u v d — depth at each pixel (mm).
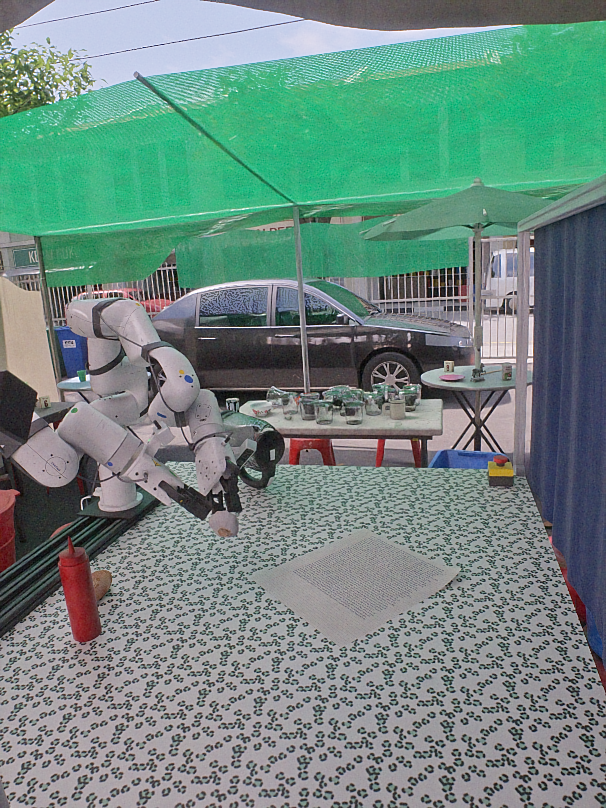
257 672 899
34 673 920
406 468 1785
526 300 1553
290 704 824
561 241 1191
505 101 2347
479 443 3893
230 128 2677
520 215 2893
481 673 858
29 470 853
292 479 1758
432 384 3650
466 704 797
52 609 1112
